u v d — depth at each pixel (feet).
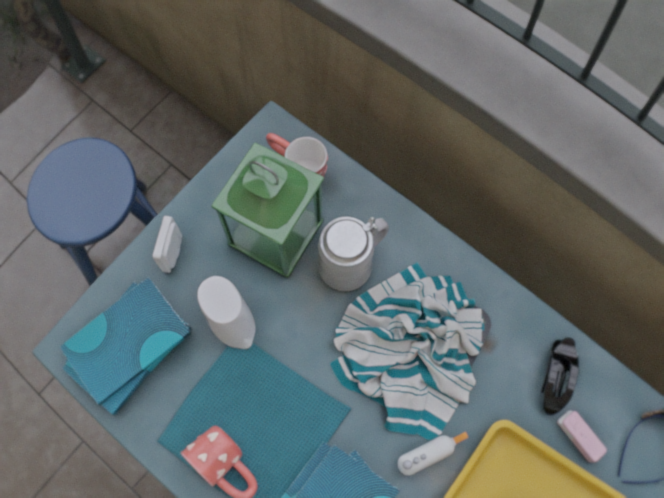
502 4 3.928
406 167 5.000
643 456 3.609
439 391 3.741
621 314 4.367
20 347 6.382
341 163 4.319
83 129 7.259
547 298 4.997
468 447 3.676
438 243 4.116
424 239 4.127
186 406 3.779
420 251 4.099
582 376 3.800
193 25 5.635
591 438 3.579
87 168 5.429
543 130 3.606
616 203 3.447
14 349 6.375
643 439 3.646
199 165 7.062
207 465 3.421
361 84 4.511
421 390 3.758
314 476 3.403
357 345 3.858
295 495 3.416
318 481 3.394
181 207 4.230
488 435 3.618
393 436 3.710
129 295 3.873
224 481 3.532
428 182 4.939
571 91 3.698
